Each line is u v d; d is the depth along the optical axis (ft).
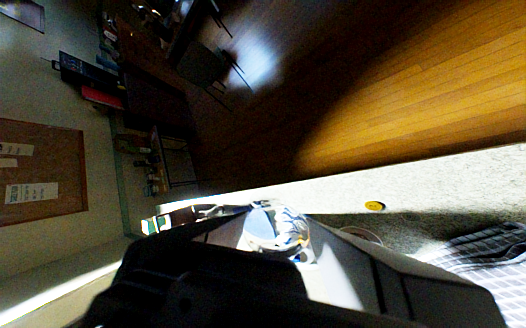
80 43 5.200
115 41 5.672
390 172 0.699
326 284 0.203
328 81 3.253
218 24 5.424
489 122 2.002
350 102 3.007
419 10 2.363
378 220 0.734
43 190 3.219
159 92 5.904
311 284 0.967
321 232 0.237
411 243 0.663
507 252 0.441
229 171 5.537
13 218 2.796
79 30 5.359
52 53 4.395
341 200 0.835
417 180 0.644
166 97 6.130
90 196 3.826
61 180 3.497
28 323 1.248
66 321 1.396
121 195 4.357
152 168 4.456
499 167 0.516
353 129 2.993
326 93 3.288
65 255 3.136
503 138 1.940
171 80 6.822
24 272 2.623
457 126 2.172
